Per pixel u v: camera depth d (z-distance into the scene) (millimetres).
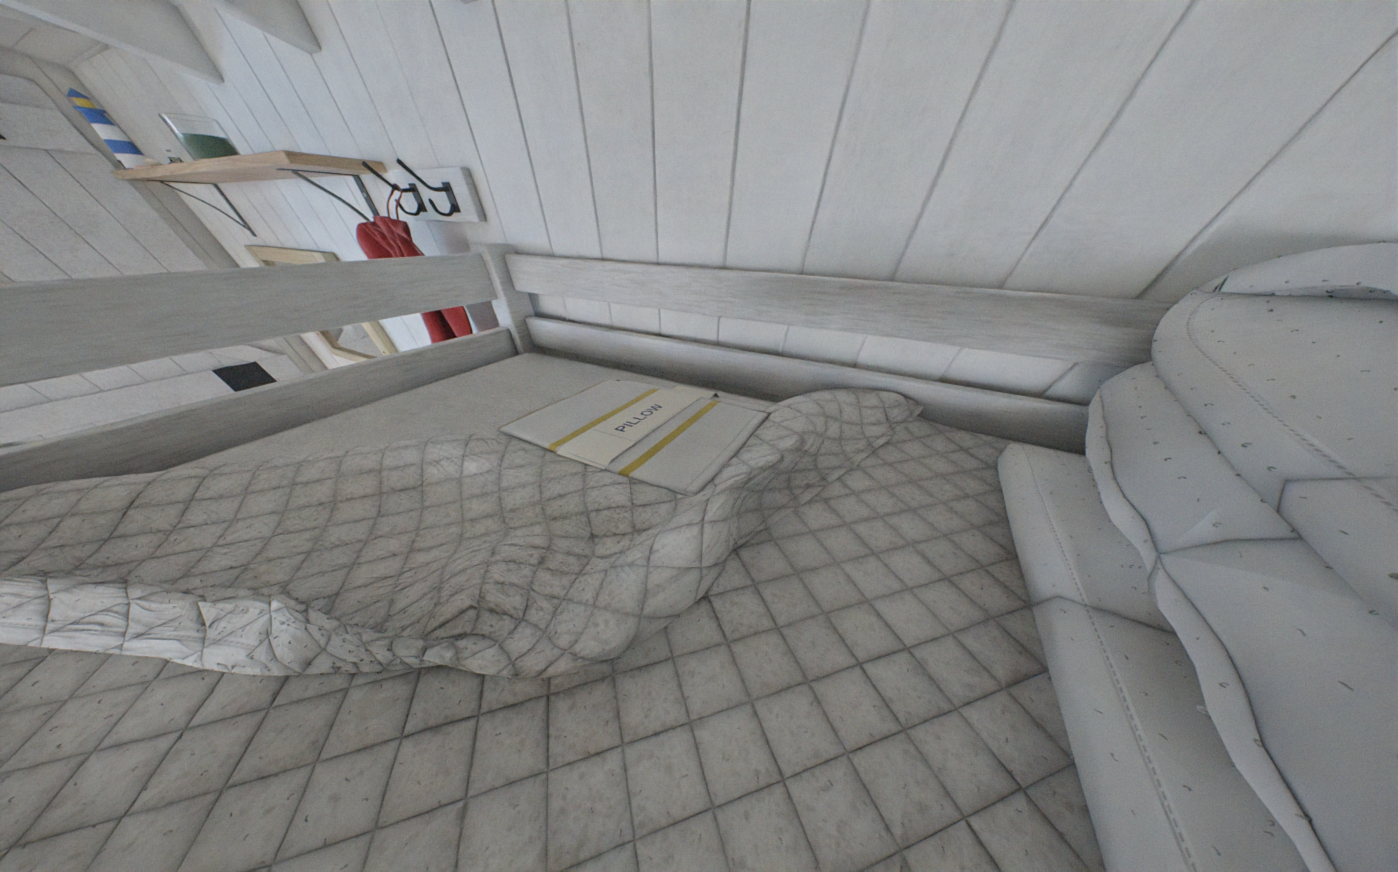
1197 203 299
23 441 1081
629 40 395
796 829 155
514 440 369
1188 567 150
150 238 1132
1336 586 119
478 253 606
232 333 406
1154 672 167
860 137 363
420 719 187
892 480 366
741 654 217
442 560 258
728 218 470
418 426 456
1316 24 233
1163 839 122
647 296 549
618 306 648
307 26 555
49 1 567
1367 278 172
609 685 202
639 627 199
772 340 555
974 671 211
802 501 329
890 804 162
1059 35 277
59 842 149
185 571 254
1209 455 178
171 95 836
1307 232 284
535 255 657
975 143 332
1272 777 103
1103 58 275
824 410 415
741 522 292
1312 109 252
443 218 675
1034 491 280
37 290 304
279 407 464
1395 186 256
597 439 354
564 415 407
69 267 1039
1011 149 325
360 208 795
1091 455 265
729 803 162
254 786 164
